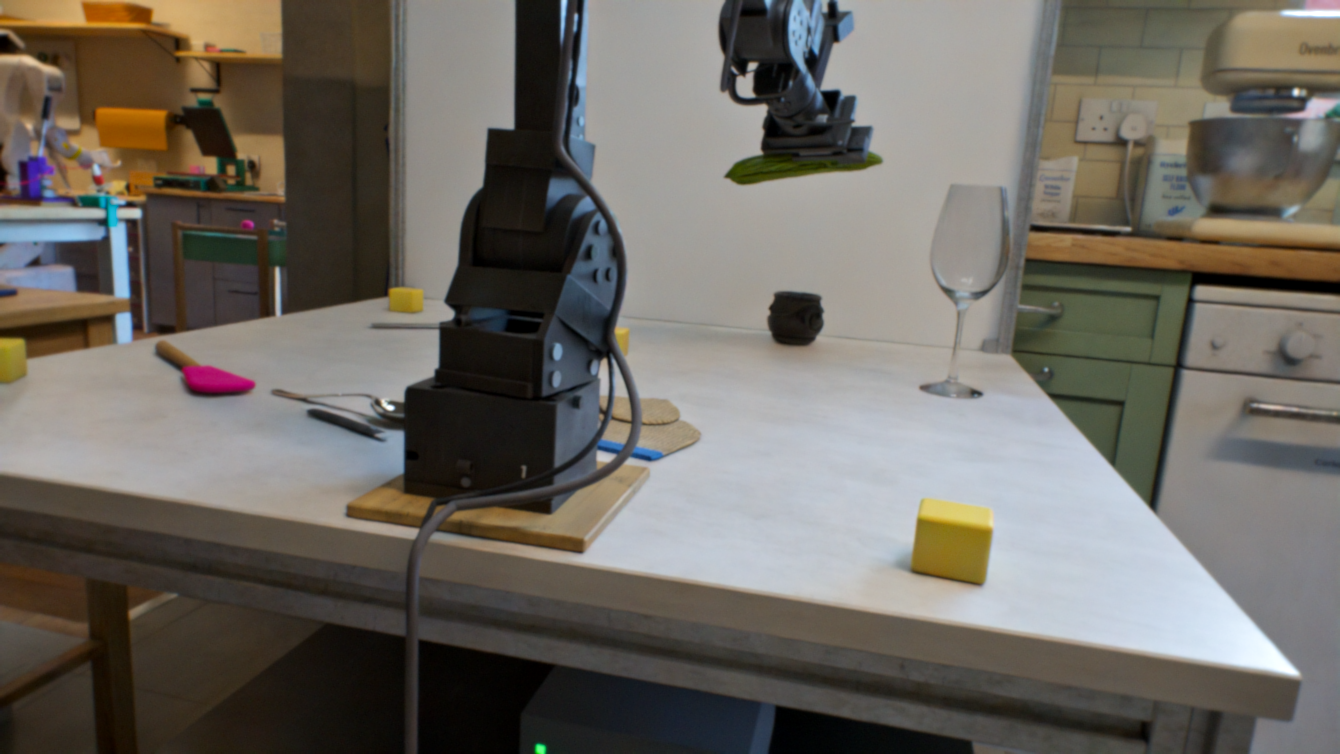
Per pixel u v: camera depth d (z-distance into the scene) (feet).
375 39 7.383
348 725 3.846
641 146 4.628
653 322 4.683
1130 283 4.497
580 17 1.661
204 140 16.790
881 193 4.396
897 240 4.418
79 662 3.856
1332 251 5.006
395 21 4.761
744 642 1.575
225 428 2.271
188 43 17.468
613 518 1.795
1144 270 4.471
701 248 4.651
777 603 1.513
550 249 1.774
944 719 1.516
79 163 15.778
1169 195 5.785
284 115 7.645
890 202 4.394
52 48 18.181
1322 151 4.508
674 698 3.154
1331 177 5.841
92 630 3.989
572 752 2.982
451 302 1.819
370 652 4.450
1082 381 4.636
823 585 1.556
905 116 4.307
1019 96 4.176
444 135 4.866
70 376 2.712
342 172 7.603
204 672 5.590
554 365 1.727
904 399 3.151
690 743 2.899
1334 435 4.353
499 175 1.816
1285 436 4.408
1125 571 1.706
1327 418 4.172
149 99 17.917
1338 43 4.459
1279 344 4.325
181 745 3.642
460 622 1.705
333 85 7.480
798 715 4.138
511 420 1.719
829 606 1.493
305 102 7.574
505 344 1.715
